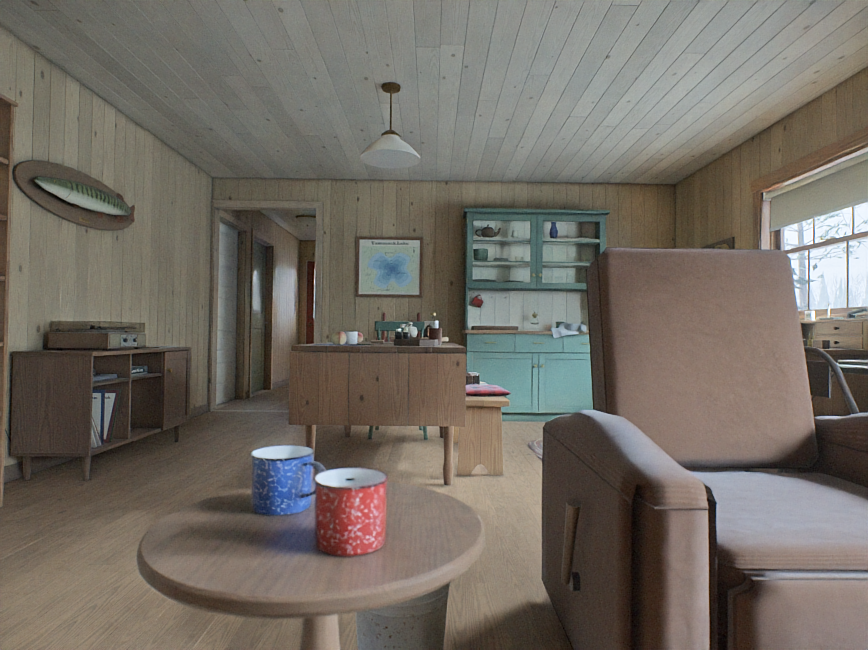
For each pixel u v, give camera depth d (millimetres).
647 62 3221
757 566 980
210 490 2870
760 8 2680
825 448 1585
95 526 2325
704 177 5166
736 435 1575
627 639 985
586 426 1339
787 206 4032
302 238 9381
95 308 3760
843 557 988
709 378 1605
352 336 3535
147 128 4363
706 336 1634
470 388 3339
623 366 1620
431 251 5738
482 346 5242
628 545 989
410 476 3197
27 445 2982
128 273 4164
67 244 3464
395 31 2922
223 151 4898
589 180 5680
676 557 947
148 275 4459
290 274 8936
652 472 993
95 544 2129
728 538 1033
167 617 1593
